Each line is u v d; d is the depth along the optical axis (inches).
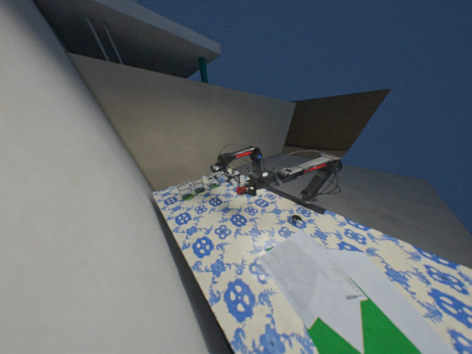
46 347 2.78
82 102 20.91
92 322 3.94
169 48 56.66
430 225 51.76
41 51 14.75
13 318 2.58
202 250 19.46
